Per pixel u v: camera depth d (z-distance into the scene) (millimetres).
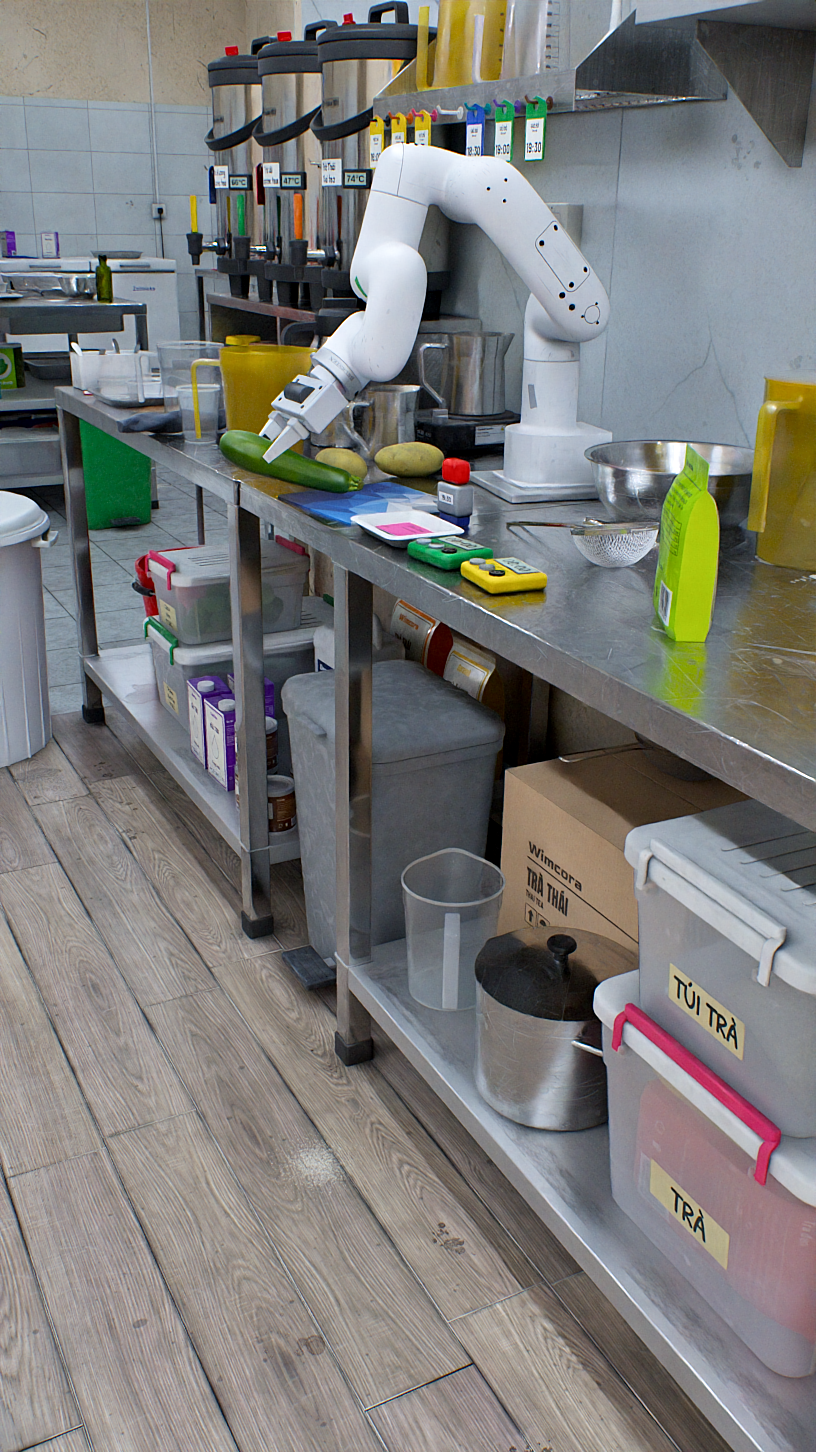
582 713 2278
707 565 1180
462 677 2382
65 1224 1578
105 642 3682
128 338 8015
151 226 8503
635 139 1894
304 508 1722
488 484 1842
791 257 1661
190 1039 1932
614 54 1616
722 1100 1145
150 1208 1606
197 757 2480
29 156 8017
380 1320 1449
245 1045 1921
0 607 2725
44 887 2357
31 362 5630
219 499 5507
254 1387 1364
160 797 2721
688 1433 1320
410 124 1979
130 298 7937
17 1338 1419
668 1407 1349
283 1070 1866
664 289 1891
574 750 2321
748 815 1274
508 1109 1507
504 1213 1606
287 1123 1758
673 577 1196
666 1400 1357
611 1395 1361
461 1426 1324
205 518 5167
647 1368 1394
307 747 1970
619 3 1674
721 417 1827
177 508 5331
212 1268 1516
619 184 1944
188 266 8705
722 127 1732
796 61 1562
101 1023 1967
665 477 1558
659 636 1222
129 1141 1720
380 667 2046
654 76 1653
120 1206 1608
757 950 1060
